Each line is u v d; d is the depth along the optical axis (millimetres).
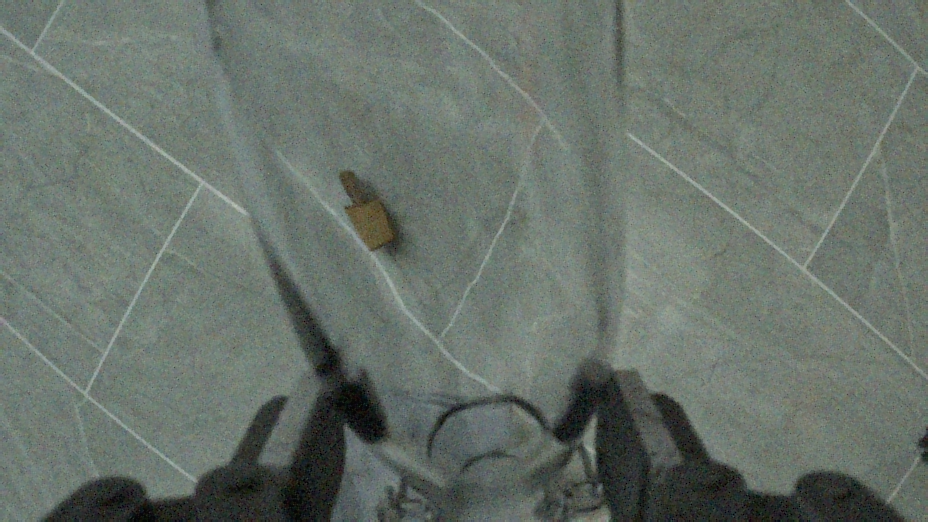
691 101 355
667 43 352
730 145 356
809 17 349
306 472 107
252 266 364
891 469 370
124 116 359
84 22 354
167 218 363
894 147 355
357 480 353
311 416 118
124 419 373
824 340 364
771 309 363
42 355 370
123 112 358
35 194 363
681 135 356
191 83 357
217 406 371
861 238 359
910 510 372
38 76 357
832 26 350
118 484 90
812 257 360
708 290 363
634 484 107
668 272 362
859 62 351
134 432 373
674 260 361
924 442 363
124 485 93
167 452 374
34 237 365
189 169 361
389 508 158
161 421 372
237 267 365
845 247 360
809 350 365
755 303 363
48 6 353
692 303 363
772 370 366
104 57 356
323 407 122
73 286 367
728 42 352
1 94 358
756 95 354
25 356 371
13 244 365
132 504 88
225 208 362
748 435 369
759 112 354
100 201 363
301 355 368
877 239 359
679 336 365
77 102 358
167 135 359
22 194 363
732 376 366
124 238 364
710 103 355
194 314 367
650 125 356
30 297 368
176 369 370
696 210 359
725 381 366
